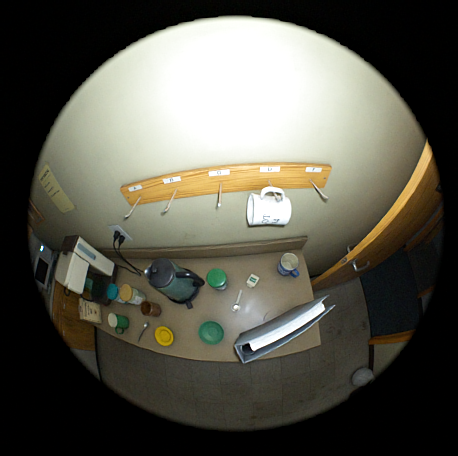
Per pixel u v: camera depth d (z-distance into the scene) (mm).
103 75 77
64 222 419
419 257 1135
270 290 597
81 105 103
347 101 177
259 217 335
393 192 403
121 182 332
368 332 854
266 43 102
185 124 244
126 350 906
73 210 371
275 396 637
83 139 182
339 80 139
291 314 373
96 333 925
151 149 276
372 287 1196
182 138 269
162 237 580
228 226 544
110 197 367
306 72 146
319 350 917
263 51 120
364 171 338
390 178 342
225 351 439
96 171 277
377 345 601
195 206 447
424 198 190
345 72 114
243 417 447
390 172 319
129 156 275
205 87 184
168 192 371
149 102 184
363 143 259
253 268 668
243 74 166
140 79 133
